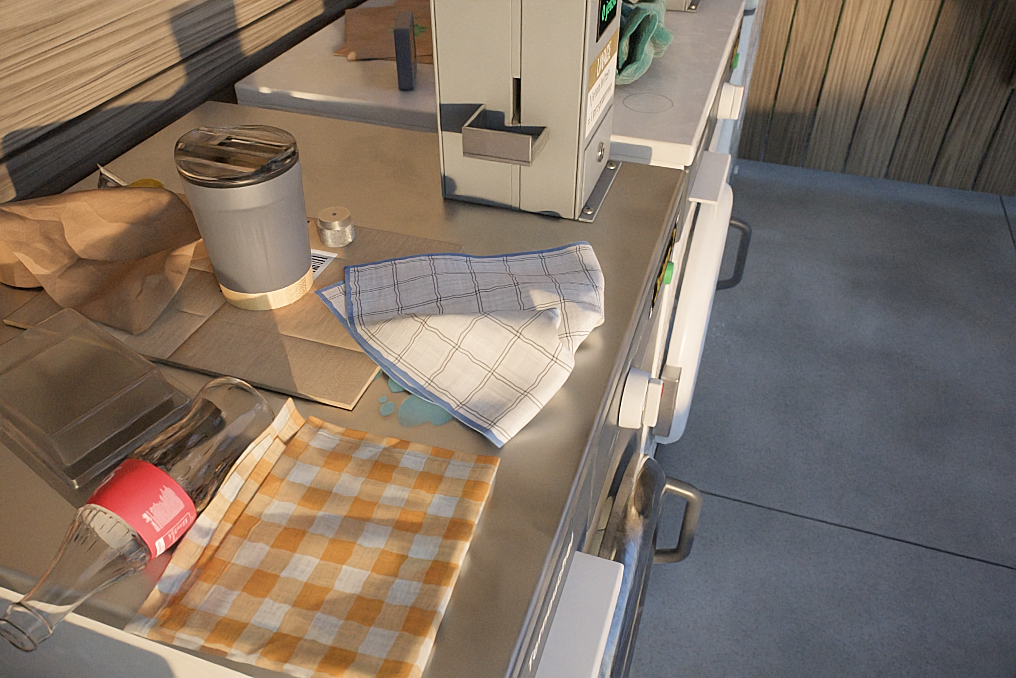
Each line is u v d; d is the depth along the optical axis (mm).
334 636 397
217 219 552
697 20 1164
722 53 1056
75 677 505
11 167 764
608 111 748
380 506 461
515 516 460
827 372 1852
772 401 1777
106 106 861
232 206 542
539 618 443
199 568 429
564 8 607
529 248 684
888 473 1611
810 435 1695
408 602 410
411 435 511
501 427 503
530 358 523
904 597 1389
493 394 525
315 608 409
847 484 1589
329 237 670
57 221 636
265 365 558
